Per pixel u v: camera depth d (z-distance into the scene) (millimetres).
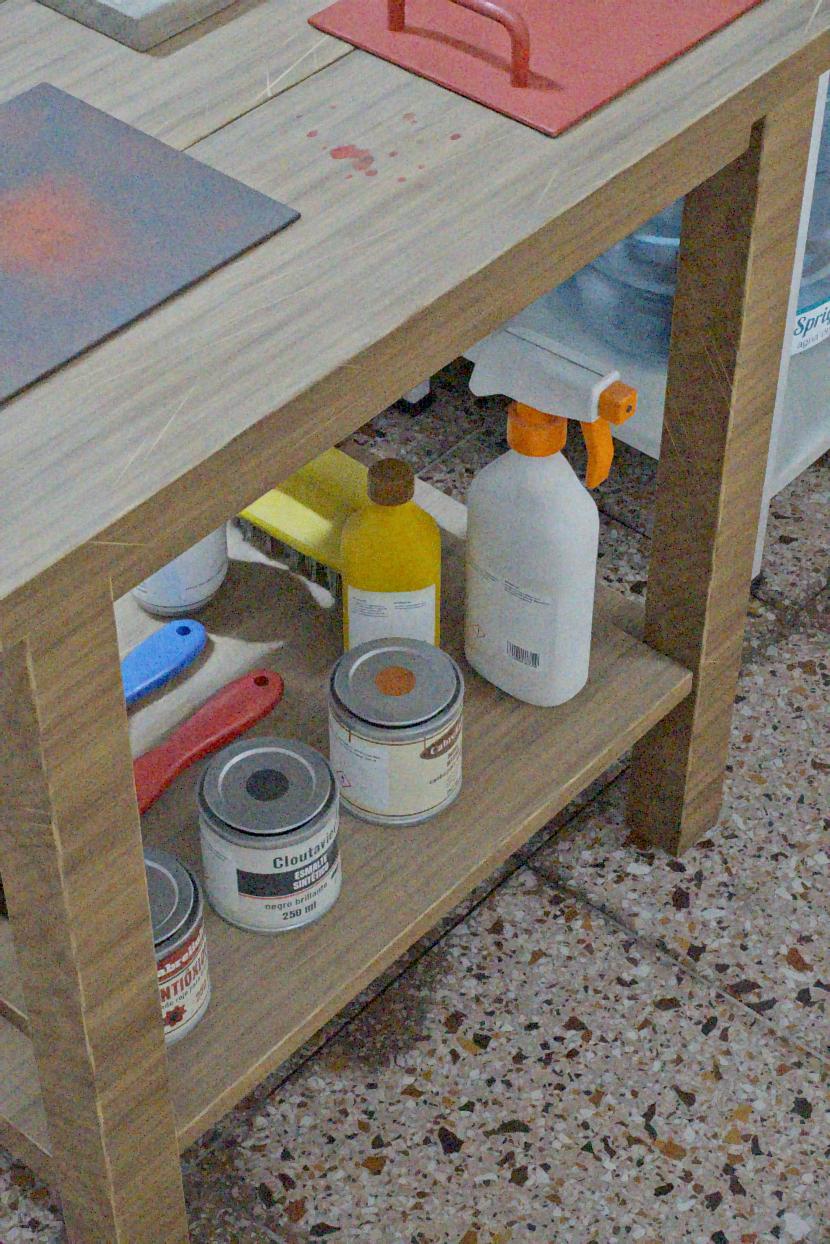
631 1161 1355
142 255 923
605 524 1748
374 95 1013
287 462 971
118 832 988
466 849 1300
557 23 1049
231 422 855
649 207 1104
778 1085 1393
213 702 1360
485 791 1331
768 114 1136
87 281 911
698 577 1352
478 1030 1421
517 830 1311
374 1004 1435
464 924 1479
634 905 1490
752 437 1296
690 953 1462
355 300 908
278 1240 1320
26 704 906
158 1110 1130
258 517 1444
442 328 923
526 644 1343
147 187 957
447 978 1449
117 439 848
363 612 1351
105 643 918
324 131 993
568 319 1761
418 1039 1416
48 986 1046
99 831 977
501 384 1255
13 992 1230
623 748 1371
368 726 1269
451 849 1300
